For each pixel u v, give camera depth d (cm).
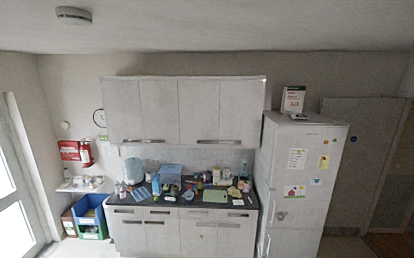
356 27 89.9
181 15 70.3
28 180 213.0
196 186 209.7
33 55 205.6
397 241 243.8
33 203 222.0
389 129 200.8
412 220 278.3
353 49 174.3
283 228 180.1
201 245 205.6
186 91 179.5
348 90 201.9
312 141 151.2
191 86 177.7
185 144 196.9
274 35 108.3
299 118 159.8
